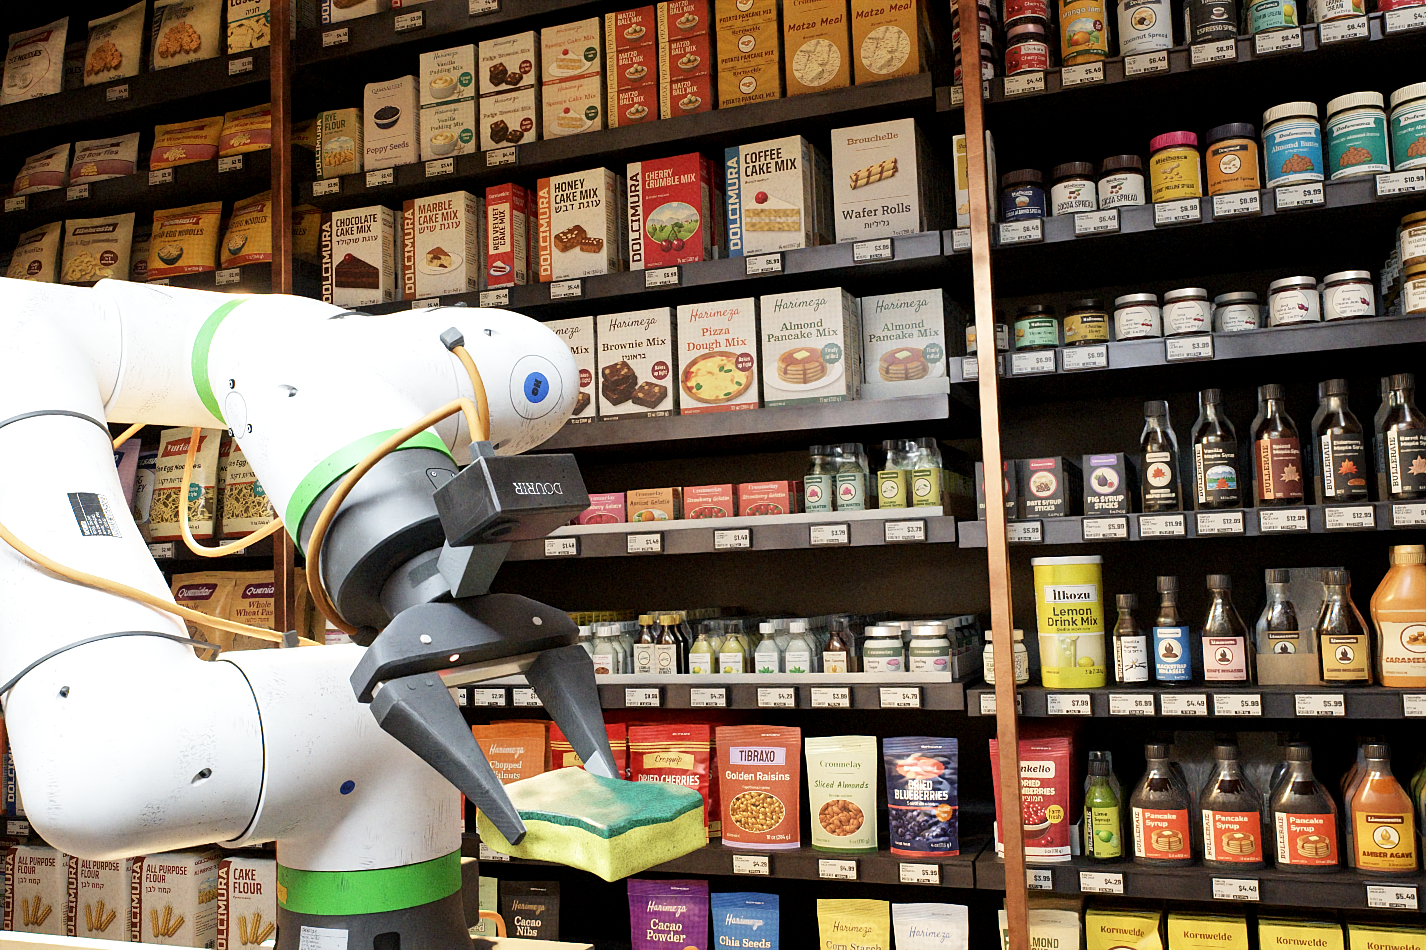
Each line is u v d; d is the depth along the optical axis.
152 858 2.557
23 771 0.812
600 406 2.264
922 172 2.149
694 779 2.171
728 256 2.311
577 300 2.276
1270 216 1.895
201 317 1.113
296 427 0.728
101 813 0.796
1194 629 2.256
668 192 2.242
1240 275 2.267
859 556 2.484
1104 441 2.332
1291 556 2.207
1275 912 1.889
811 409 2.104
